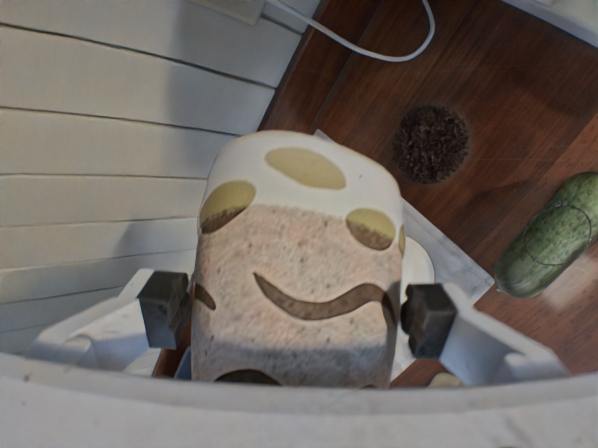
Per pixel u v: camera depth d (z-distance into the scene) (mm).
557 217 250
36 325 482
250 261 93
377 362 91
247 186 104
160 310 83
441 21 353
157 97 349
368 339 91
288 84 426
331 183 108
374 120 431
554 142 282
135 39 291
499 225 327
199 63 348
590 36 228
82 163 350
